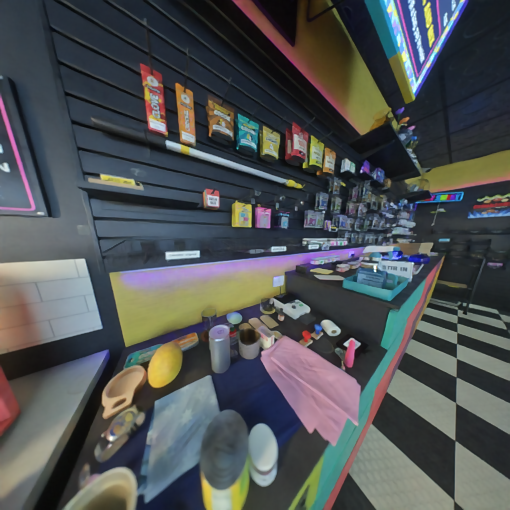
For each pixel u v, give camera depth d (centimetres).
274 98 57.6
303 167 68.4
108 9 30.5
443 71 92.4
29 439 23.9
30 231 31.5
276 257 77.1
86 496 16.7
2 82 26.0
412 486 54.4
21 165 28.7
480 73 94.0
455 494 52.7
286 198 70.3
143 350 42.6
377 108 107.8
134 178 37.9
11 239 30.3
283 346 44.7
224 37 43.2
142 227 40.8
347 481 55.5
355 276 61.1
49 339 35.7
